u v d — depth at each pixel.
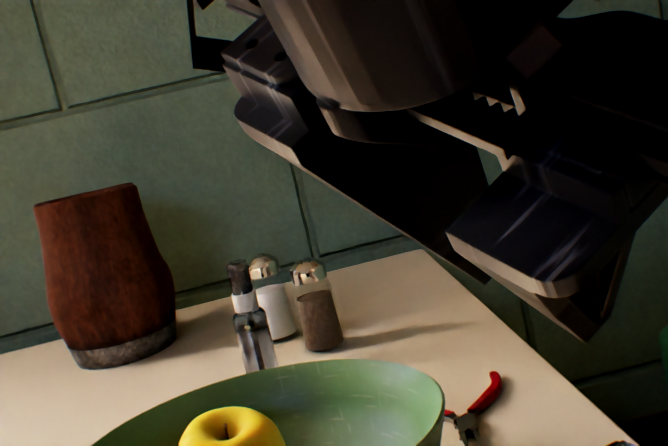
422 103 0.190
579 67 0.184
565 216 0.189
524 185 0.198
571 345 1.347
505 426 0.701
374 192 0.252
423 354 0.881
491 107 0.196
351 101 0.195
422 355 0.879
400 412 0.653
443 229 0.268
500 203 0.197
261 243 1.270
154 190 1.241
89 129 1.220
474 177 0.270
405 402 0.649
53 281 1.043
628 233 0.185
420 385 0.633
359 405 0.681
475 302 0.995
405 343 0.921
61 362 1.118
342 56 0.185
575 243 0.184
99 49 1.207
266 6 0.190
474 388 0.780
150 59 1.217
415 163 0.257
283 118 0.243
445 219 0.268
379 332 0.970
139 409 0.907
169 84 1.224
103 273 1.027
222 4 1.218
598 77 0.180
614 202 0.179
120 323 1.036
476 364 0.830
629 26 0.196
